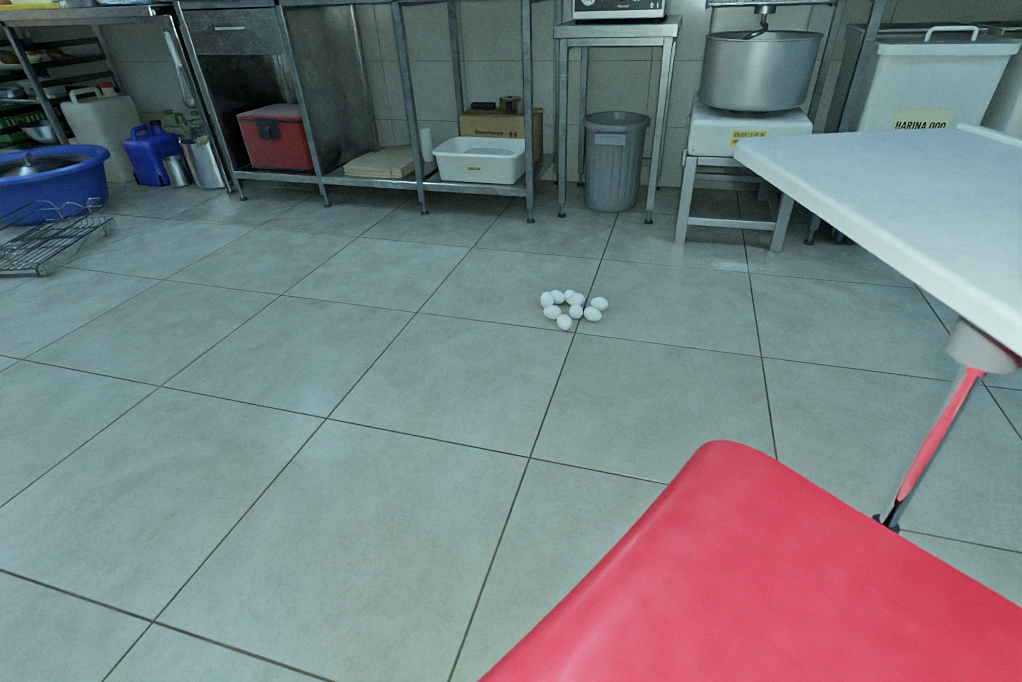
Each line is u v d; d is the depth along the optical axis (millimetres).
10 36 2652
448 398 1351
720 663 418
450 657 829
